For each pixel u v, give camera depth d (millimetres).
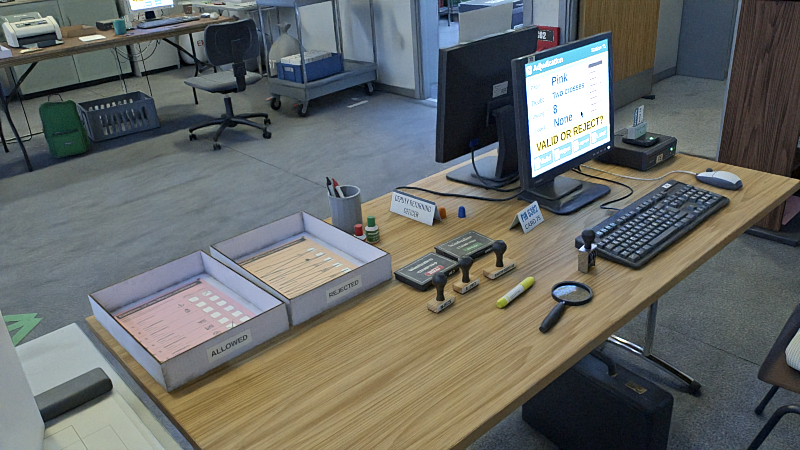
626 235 1486
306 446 1003
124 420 1025
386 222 1694
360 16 5672
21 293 2976
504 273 1421
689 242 1486
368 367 1165
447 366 1151
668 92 5108
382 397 1091
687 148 4003
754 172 1812
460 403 1064
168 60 7196
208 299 1405
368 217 1575
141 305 1402
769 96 2760
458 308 1313
